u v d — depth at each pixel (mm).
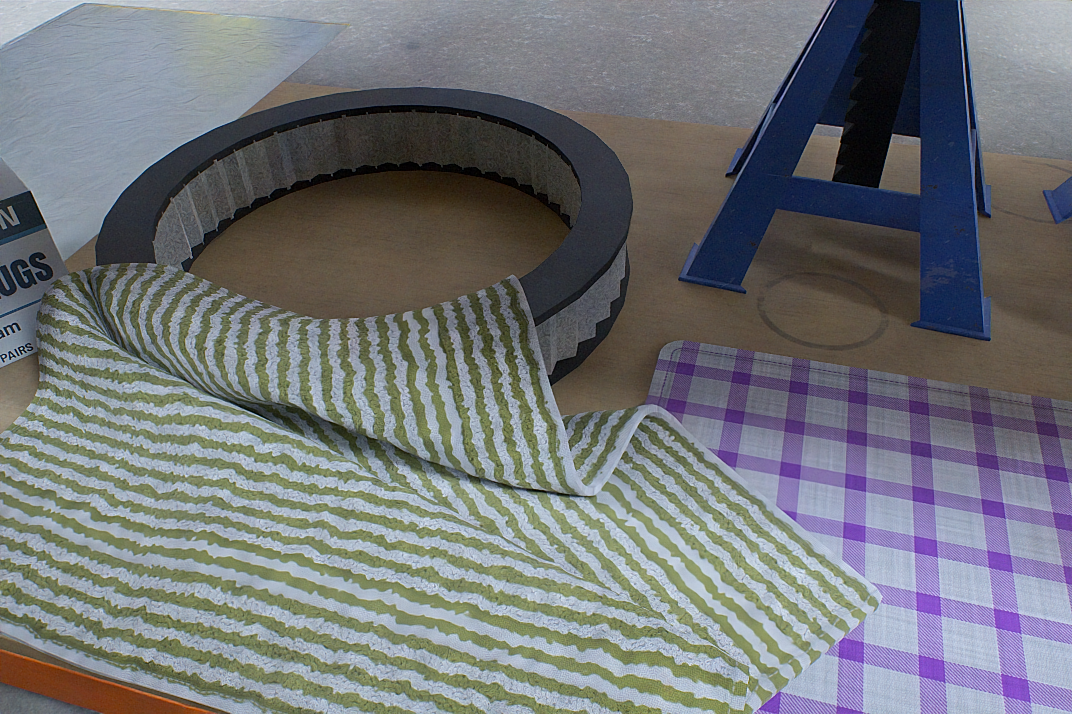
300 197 676
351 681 355
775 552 403
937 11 482
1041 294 555
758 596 386
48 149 749
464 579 384
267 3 1431
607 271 518
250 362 431
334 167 690
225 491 427
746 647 367
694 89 1130
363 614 376
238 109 797
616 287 550
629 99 1114
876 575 397
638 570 398
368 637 369
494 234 628
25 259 509
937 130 500
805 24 1289
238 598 381
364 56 1248
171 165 604
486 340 445
